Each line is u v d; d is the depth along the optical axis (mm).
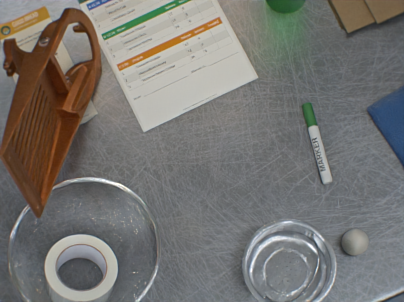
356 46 1881
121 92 1861
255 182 1823
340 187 1821
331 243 1798
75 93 1817
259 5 1899
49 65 1763
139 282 1747
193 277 1785
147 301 1775
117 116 1851
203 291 1779
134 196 1719
